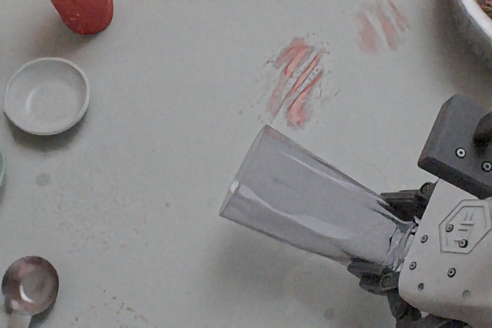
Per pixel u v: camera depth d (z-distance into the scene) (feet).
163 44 2.115
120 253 1.871
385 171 1.973
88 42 2.113
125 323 1.802
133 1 2.171
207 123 2.019
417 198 1.563
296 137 2.008
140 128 2.009
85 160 1.969
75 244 1.878
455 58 2.115
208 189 1.943
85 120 2.016
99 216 1.908
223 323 1.806
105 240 1.883
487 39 1.906
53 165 1.962
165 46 2.113
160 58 2.097
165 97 2.048
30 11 2.151
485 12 1.958
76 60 2.089
